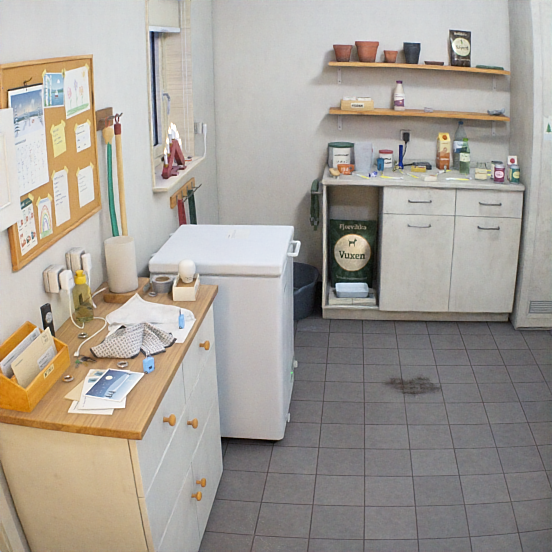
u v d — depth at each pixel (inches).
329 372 134.75
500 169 140.76
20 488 60.47
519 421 112.36
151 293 85.83
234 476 101.70
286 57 158.25
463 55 147.19
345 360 139.64
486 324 154.36
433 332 151.40
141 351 69.71
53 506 60.60
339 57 150.54
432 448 106.81
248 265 99.33
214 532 88.47
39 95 66.60
